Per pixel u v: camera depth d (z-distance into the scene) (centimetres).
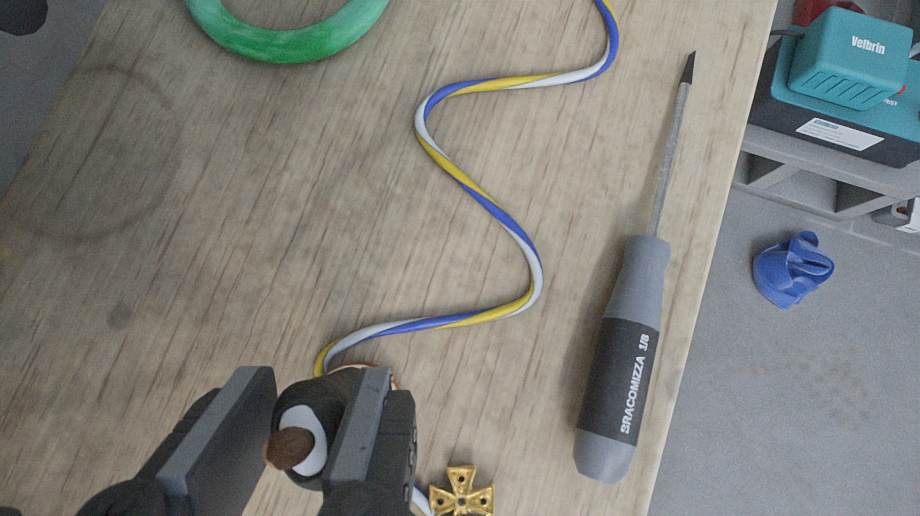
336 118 18.5
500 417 16.6
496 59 19.0
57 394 16.8
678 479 97.1
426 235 17.8
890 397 99.9
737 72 18.9
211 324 17.2
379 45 19.1
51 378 16.9
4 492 16.2
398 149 18.3
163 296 17.4
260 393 11.7
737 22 19.3
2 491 16.2
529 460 16.4
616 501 16.2
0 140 17.2
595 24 19.2
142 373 16.9
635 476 16.3
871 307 103.1
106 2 19.4
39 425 16.6
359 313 17.3
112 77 18.8
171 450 10.1
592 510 16.1
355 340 16.7
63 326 17.2
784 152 89.1
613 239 17.7
